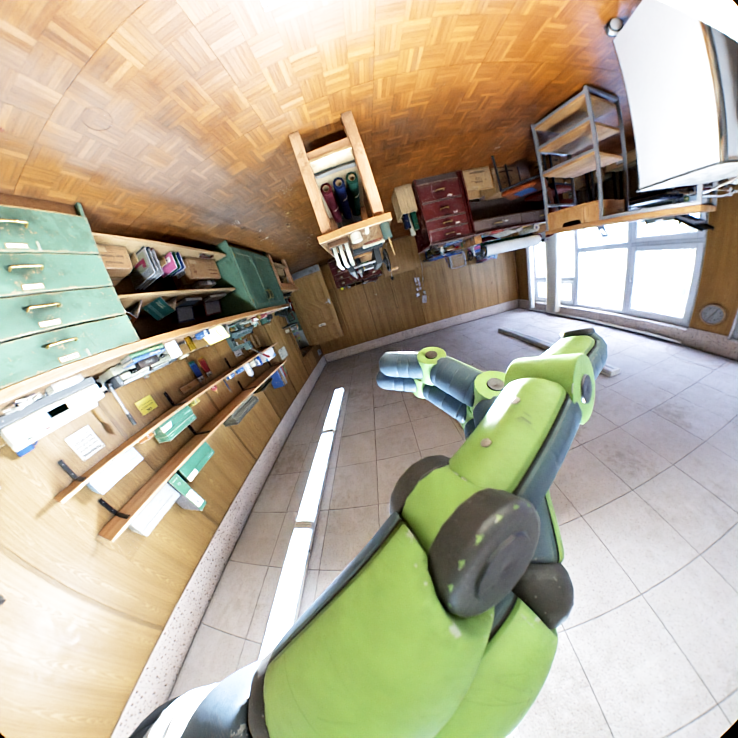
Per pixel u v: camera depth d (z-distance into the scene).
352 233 0.977
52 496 0.441
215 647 0.640
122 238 0.727
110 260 0.706
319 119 0.723
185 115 0.434
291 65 0.410
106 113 0.260
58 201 0.381
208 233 1.385
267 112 0.587
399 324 5.361
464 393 0.069
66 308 0.443
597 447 1.120
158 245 0.981
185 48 0.224
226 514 1.435
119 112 0.284
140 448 0.982
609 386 1.529
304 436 2.749
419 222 1.991
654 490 0.657
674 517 0.483
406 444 2.035
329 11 0.251
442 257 4.261
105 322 0.600
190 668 0.504
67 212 0.428
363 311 5.244
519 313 4.548
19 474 0.340
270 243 2.216
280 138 0.770
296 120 0.687
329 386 4.169
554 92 0.575
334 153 0.815
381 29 0.331
